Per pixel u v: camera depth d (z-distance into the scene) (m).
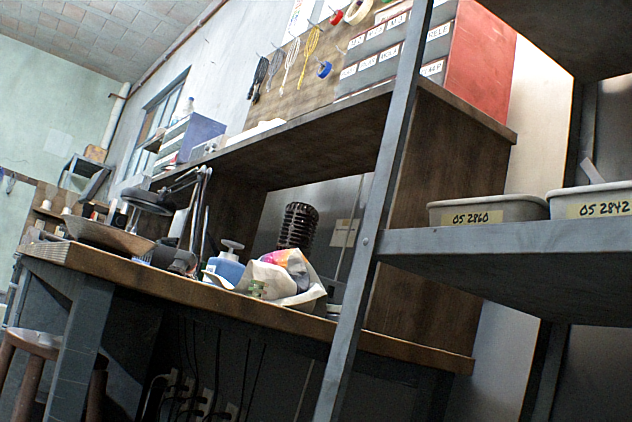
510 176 1.068
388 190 0.716
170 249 0.843
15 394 1.864
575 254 0.431
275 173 1.611
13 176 5.475
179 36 4.666
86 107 5.920
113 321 2.077
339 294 1.109
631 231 0.389
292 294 0.825
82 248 0.625
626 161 0.847
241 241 1.794
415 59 0.713
